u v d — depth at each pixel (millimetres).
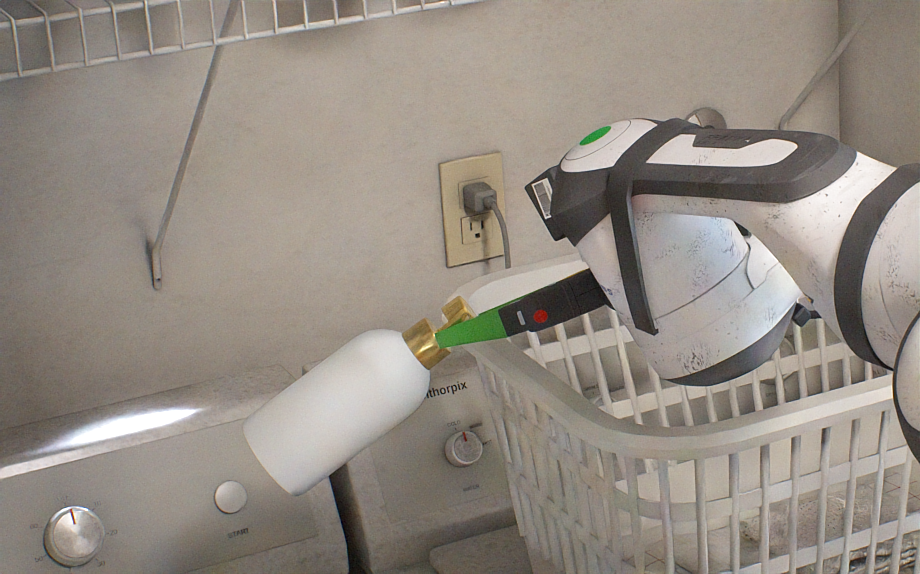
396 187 2225
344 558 2043
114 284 2104
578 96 2300
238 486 2005
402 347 1685
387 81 2186
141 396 2051
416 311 2277
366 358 1674
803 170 1233
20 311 2066
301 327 2216
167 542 1972
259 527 2009
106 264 2095
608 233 1366
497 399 1878
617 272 1379
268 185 2155
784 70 2421
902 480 1769
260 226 2163
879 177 1227
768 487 1693
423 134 2223
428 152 2231
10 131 2013
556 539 1869
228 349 2183
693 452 1624
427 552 2069
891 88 2371
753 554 1981
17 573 1913
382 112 2193
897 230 1174
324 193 2187
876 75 2392
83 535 1925
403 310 2269
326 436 1673
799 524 1964
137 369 2141
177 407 2022
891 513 1999
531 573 1991
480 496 2090
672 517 1680
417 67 2198
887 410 1724
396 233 2239
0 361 2070
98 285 2097
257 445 1675
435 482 2074
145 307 2127
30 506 1930
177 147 2097
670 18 2329
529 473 1866
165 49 1691
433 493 2071
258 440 1676
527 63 2259
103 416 2010
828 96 2460
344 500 2075
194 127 1887
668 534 1688
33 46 2001
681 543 1982
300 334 2218
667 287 1373
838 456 2157
